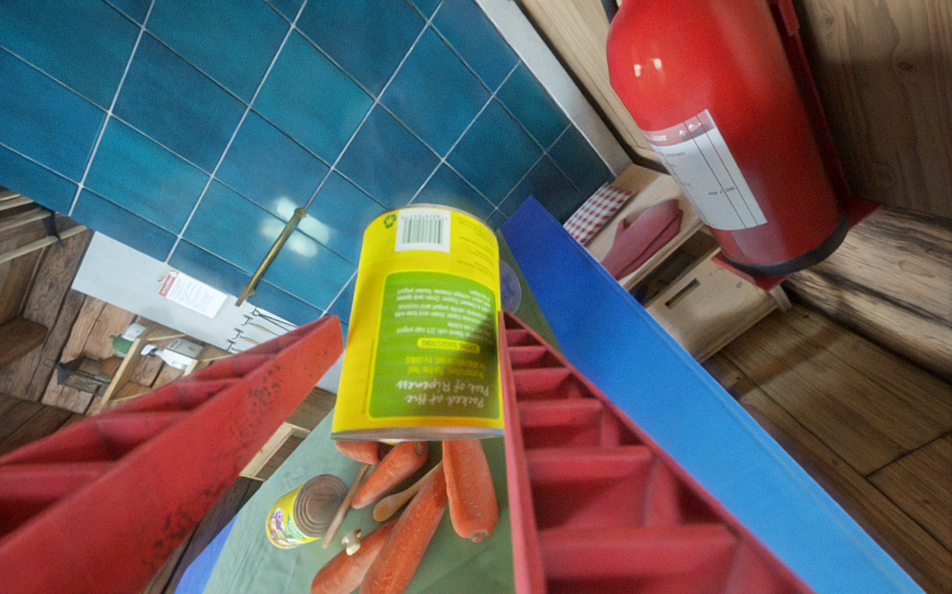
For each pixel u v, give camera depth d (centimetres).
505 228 58.6
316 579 35.7
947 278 47.6
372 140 90.2
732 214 43.8
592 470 5.9
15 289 182.9
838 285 73.8
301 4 74.1
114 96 77.0
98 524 5.5
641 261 79.3
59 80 73.8
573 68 89.1
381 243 15.2
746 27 30.2
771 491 16.3
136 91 76.9
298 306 112.1
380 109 86.8
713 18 29.4
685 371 22.4
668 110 35.7
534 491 6.0
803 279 83.8
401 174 95.9
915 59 30.0
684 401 21.4
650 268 79.4
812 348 87.3
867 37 31.5
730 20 29.6
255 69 78.4
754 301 93.4
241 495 271.0
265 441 9.6
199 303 204.5
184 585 96.5
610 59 36.4
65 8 68.4
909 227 45.7
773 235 44.4
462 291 14.3
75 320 206.6
